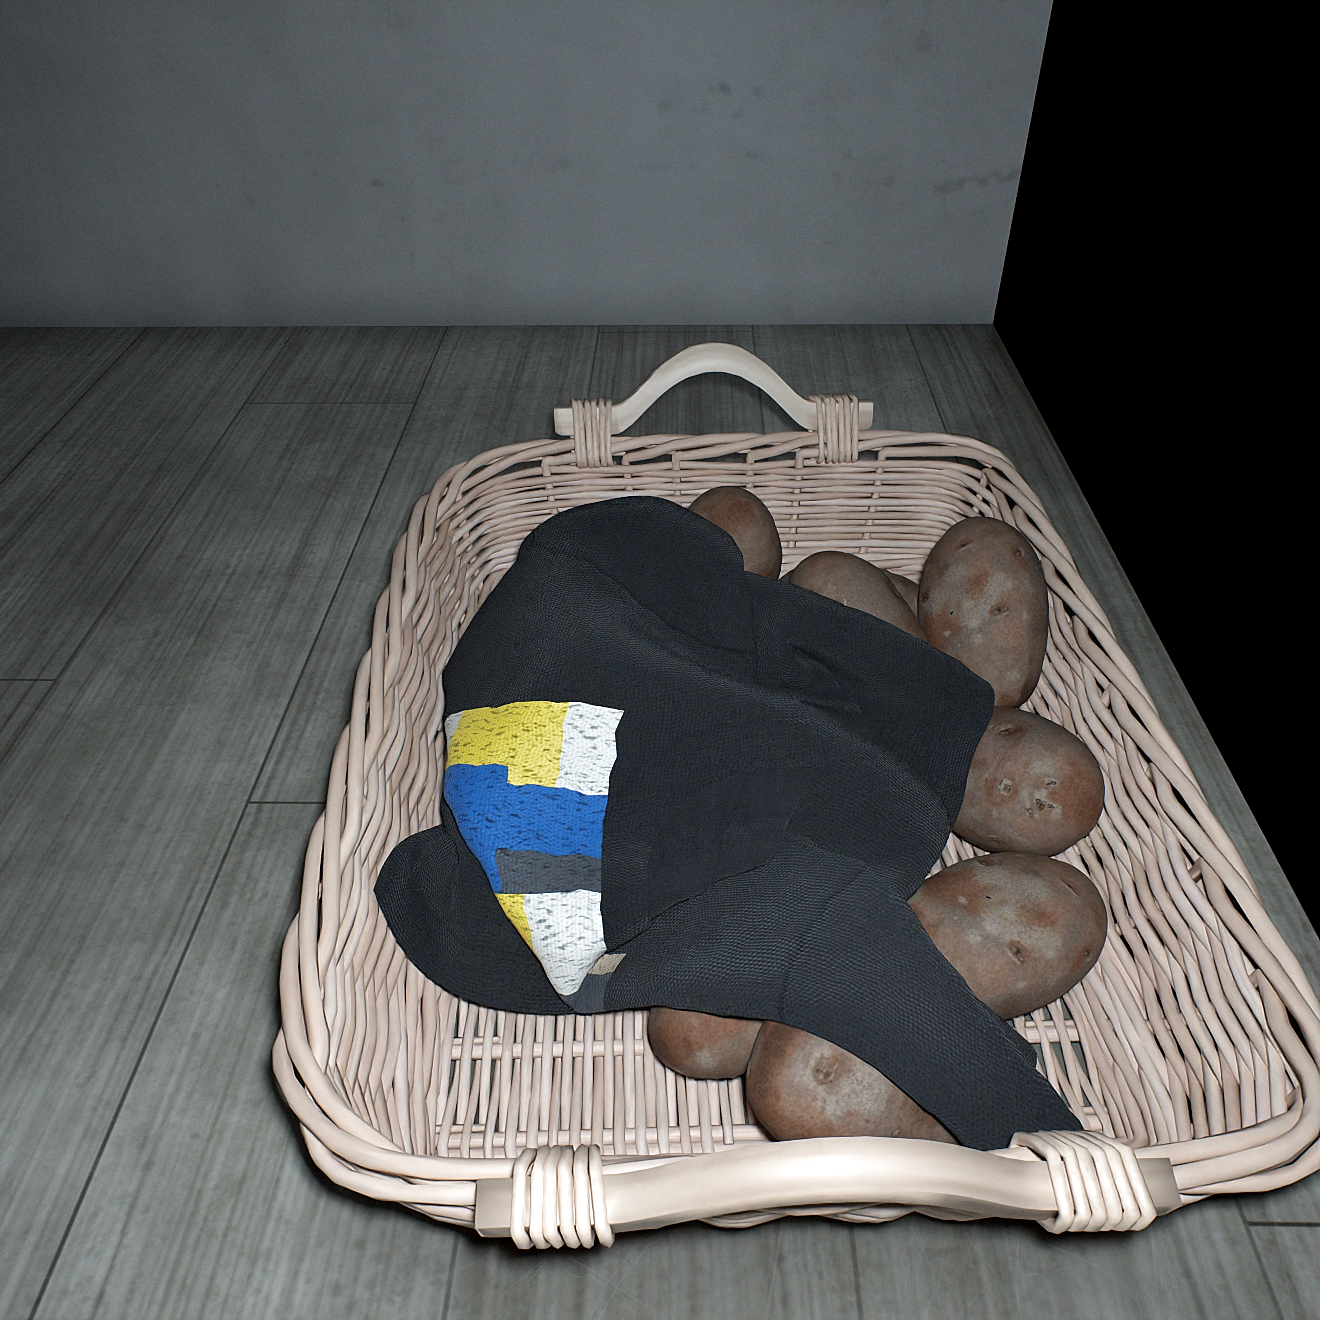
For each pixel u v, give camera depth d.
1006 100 0.972
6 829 0.596
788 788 0.481
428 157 1.012
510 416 0.960
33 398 0.999
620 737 0.485
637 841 0.473
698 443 0.699
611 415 0.692
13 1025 0.503
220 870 0.572
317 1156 0.350
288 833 0.591
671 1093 0.462
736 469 0.709
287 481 0.878
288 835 0.590
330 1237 0.429
